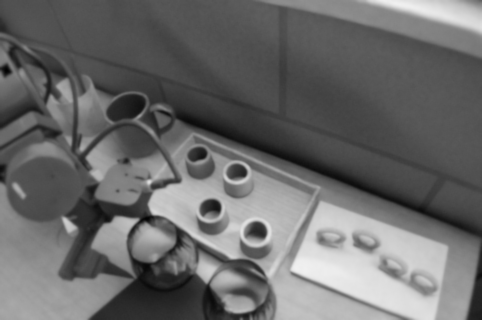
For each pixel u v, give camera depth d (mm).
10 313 451
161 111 706
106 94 733
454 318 395
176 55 547
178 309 441
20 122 286
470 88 330
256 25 423
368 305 422
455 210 472
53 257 504
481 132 359
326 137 510
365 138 469
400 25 301
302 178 554
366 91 410
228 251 483
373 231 473
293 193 532
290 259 473
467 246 452
